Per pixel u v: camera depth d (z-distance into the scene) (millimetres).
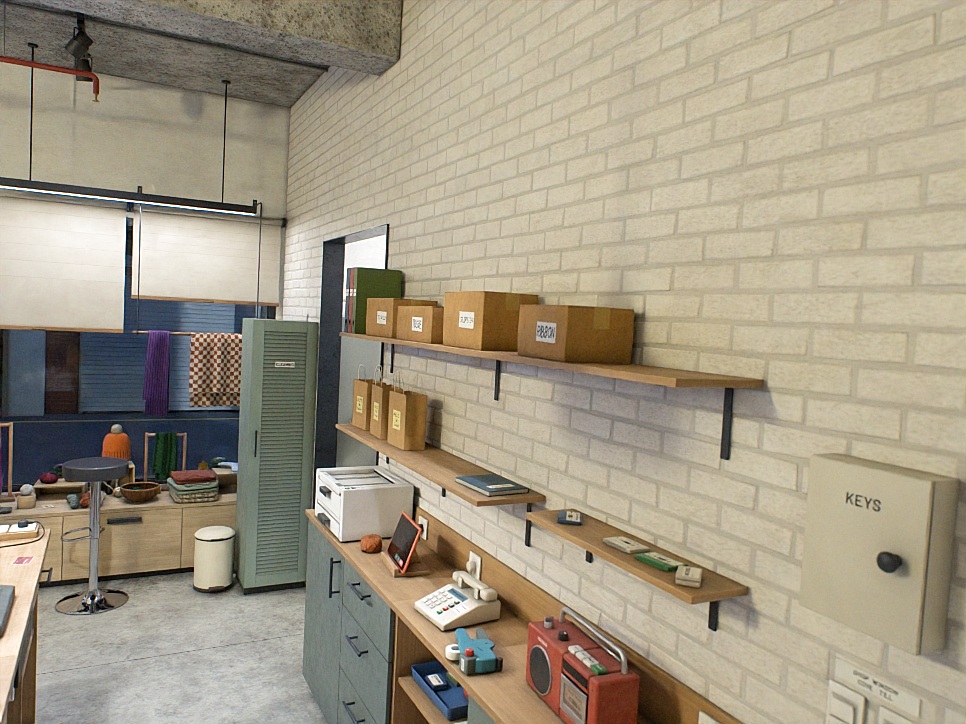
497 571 2469
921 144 1223
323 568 3217
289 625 4243
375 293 3278
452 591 2358
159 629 4102
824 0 1395
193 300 5363
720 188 1625
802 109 1436
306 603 3472
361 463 4885
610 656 1728
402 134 3427
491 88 2626
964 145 1161
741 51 1577
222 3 3089
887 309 1270
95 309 5081
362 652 2642
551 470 2220
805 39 1432
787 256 1462
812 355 1403
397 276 3321
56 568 4571
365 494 3013
